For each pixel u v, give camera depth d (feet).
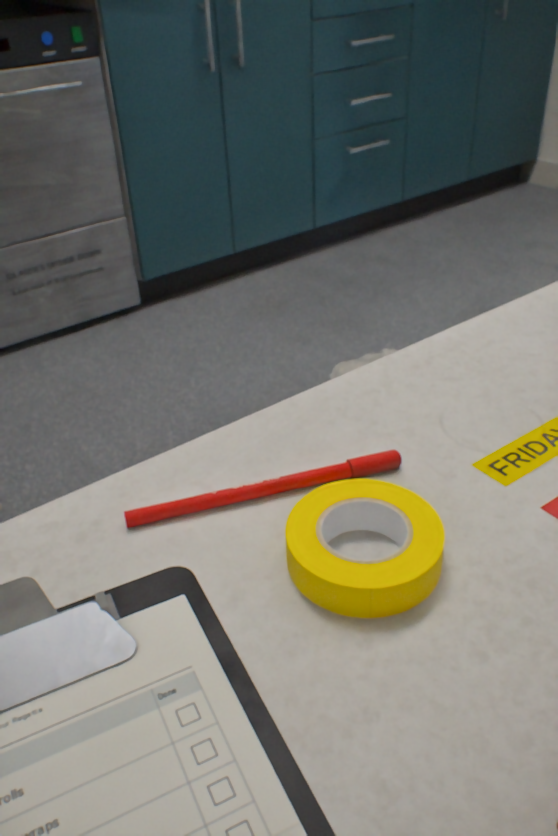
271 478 1.295
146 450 5.526
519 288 7.520
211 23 6.536
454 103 8.651
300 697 0.966
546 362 1.627
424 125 8.523
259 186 7.554
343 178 8.155
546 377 1.576
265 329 7.033
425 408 1.500
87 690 0.971
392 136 8.311
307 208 8.039
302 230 8.130
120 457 5.469
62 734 0.921
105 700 0.958
